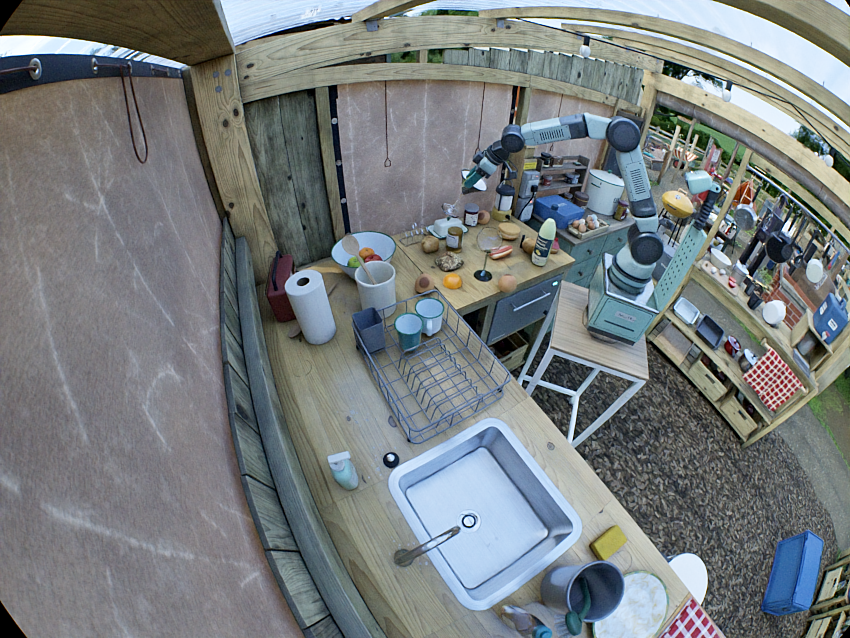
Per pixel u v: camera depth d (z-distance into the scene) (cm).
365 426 76.6
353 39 73.0
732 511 110.0
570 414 174.5
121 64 16.7
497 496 76.7
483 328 131.9
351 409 79.8
